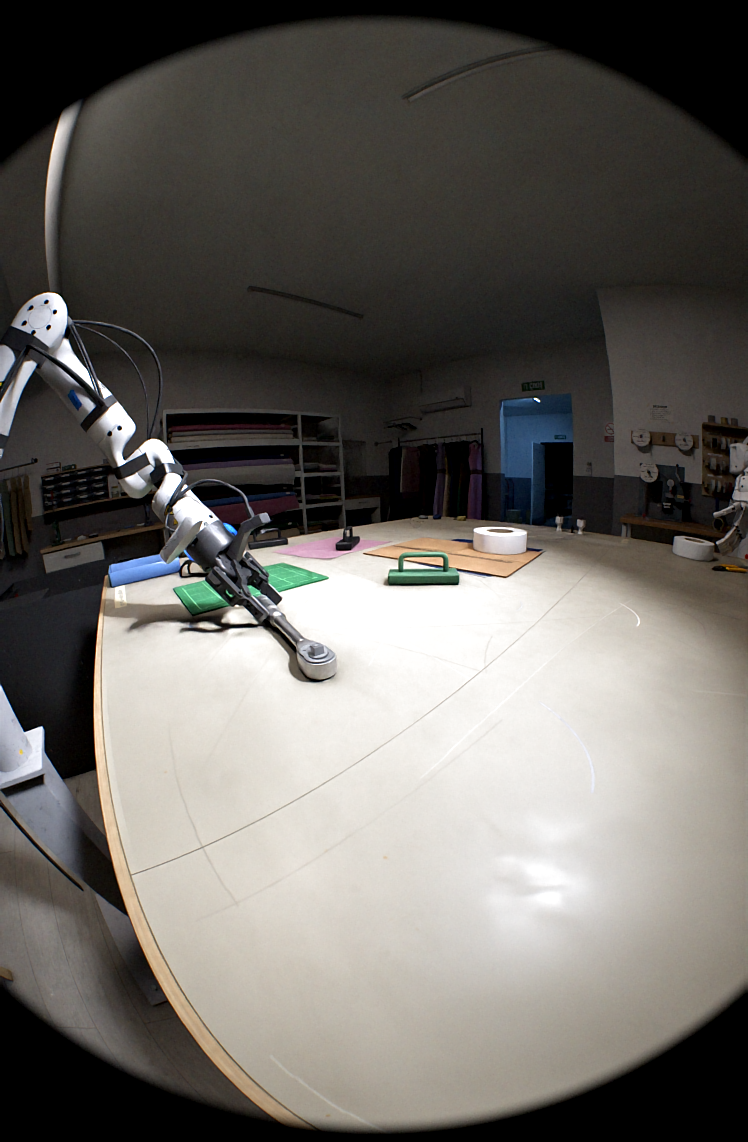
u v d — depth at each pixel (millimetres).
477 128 499
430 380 4550
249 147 581
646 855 109
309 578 714
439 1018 52
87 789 895
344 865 146
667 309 1397
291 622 497
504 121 411
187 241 1209
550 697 287
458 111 403
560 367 3145
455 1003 59
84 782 924
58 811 305
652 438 1885
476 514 4160
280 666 373
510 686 314
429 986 71
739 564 678
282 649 414
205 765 218
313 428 4344
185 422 3172
